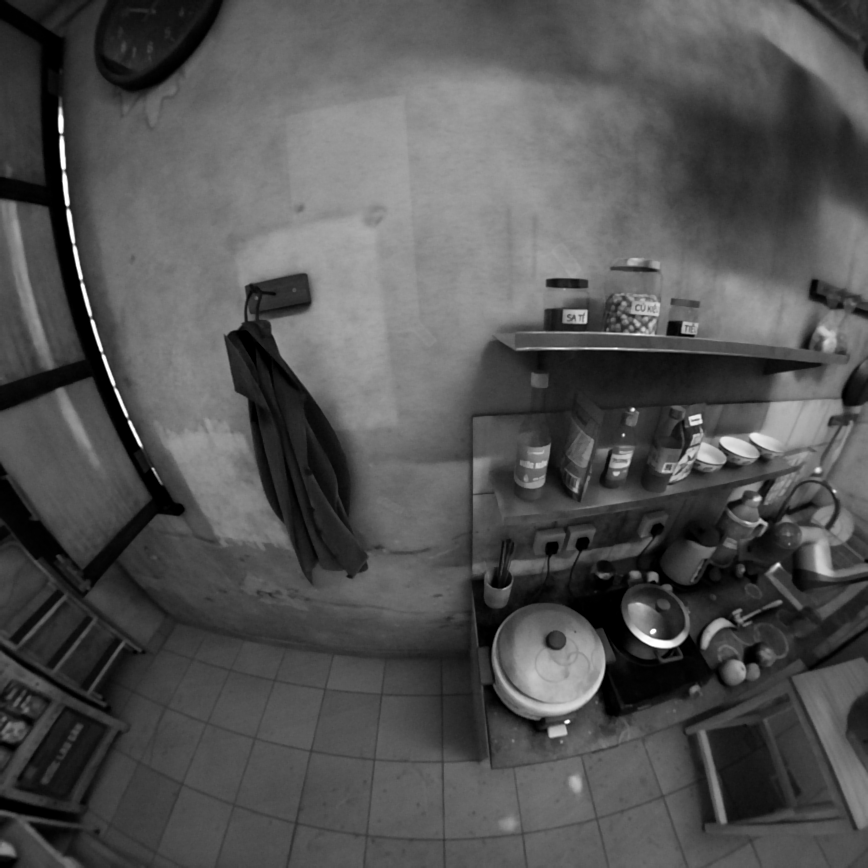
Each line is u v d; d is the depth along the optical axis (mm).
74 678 598
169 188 354
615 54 264
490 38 269
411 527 752
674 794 466
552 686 401
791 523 408
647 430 620
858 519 595
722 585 659
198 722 756
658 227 423
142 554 888
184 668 981
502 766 375
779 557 421
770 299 466
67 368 392
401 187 405
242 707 880
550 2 221
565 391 583
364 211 421
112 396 531
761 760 426
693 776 498
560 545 748
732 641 493
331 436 568
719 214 394
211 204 385
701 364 552
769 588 585
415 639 1098
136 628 941
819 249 385
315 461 530
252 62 261
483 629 699
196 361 528
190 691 880
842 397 592
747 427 626
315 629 1076
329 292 484
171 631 1156
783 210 361
